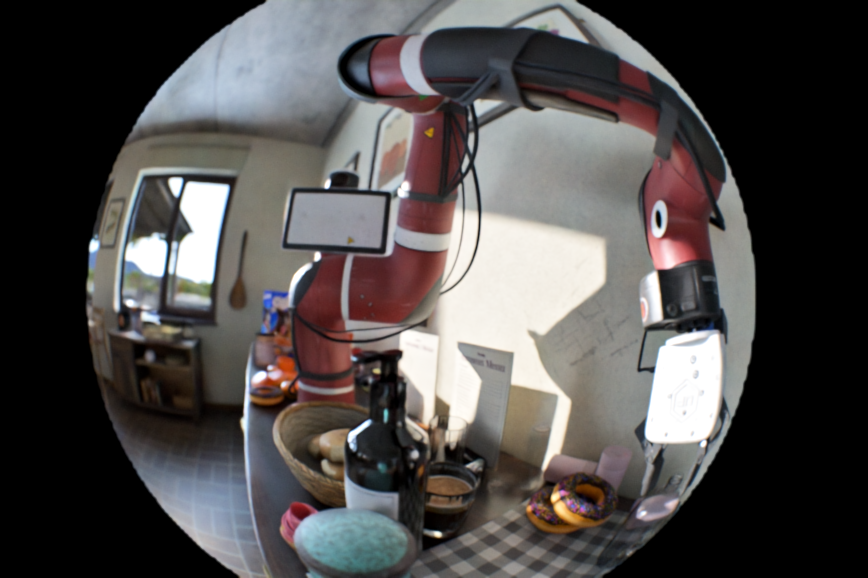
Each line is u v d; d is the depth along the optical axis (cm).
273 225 240.3
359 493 18.8
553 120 46.3
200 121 162.0
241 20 50.8
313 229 61.7
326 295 50.8
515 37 13.7
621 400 33.6
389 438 20.1
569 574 12.8
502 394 42.5
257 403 60.3
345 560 10.5
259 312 234.8
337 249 62.3
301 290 52.0
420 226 47.5
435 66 19.6
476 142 33.6
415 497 19.4
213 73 103.0
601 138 37.4
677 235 17.5
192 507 66.3
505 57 14.6
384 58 22.1
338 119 211.5
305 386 57.7
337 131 231.9
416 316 55.4
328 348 57.9
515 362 53.6
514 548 21.4
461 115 39.4
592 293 40.7
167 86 71.1
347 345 62.6
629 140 32.4
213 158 196.1
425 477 20.5
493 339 59.3
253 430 46.7
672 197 16.1
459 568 18.7
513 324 55.0
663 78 18.2
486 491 35.9
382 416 21.1
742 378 11.6
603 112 14.4
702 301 14.8
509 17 51.5
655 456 16.6
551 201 48.3
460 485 29.1
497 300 59.3
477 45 15.9
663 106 8.7
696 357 14.8
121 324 126.4
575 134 42.2
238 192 218.0
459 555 21.2
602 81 11.8
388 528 14.8
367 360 20.8
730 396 14.2
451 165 43.6
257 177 227.3
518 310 54.3
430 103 35.5
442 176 44.0
